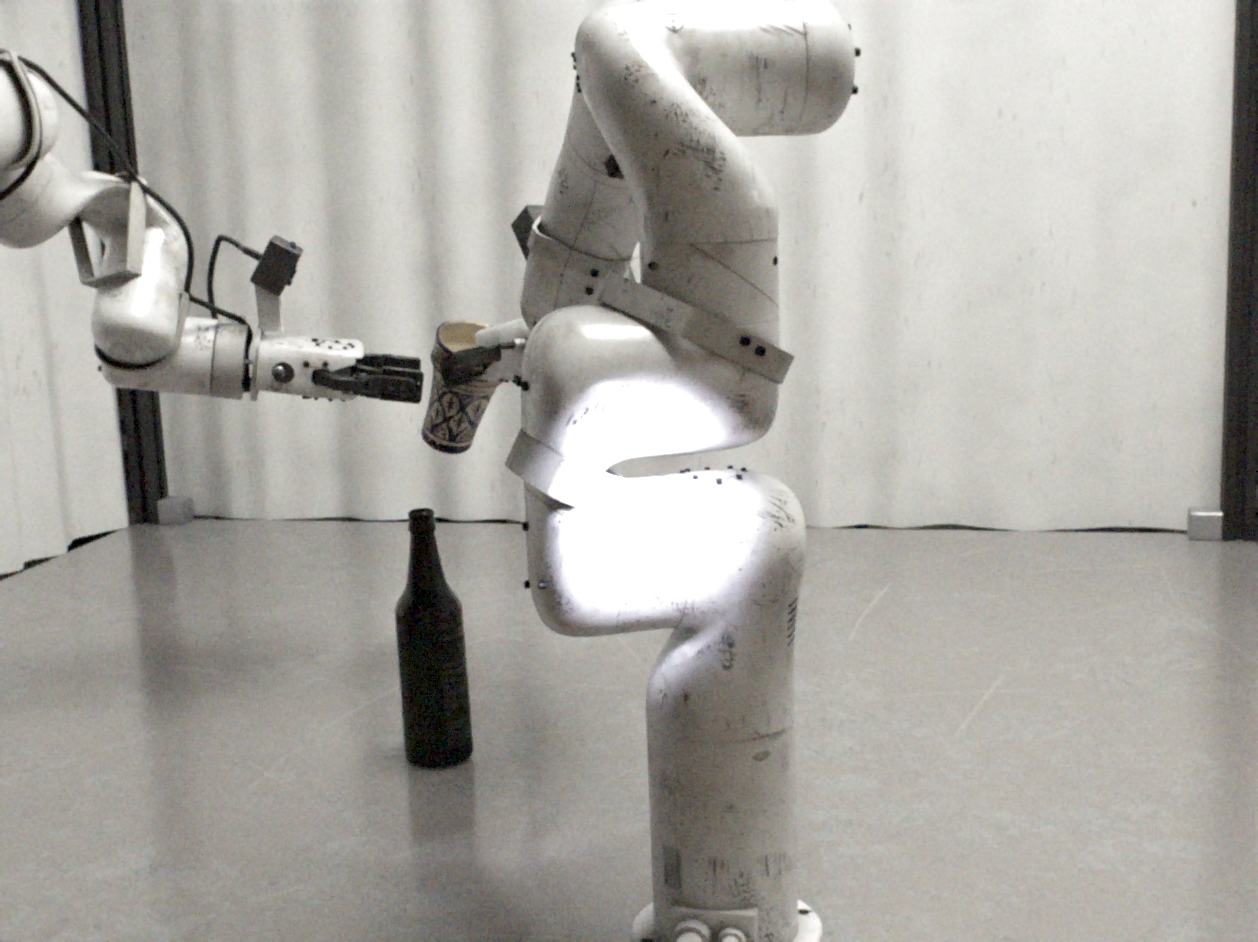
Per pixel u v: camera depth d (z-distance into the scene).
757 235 0.943
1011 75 2.082
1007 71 2.084
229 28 2.301
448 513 2.382
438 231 2.298
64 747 1.478
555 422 0.928
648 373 0.932
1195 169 2.054
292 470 2.412
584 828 1.253
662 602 0.965
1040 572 1.958
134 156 2.350
